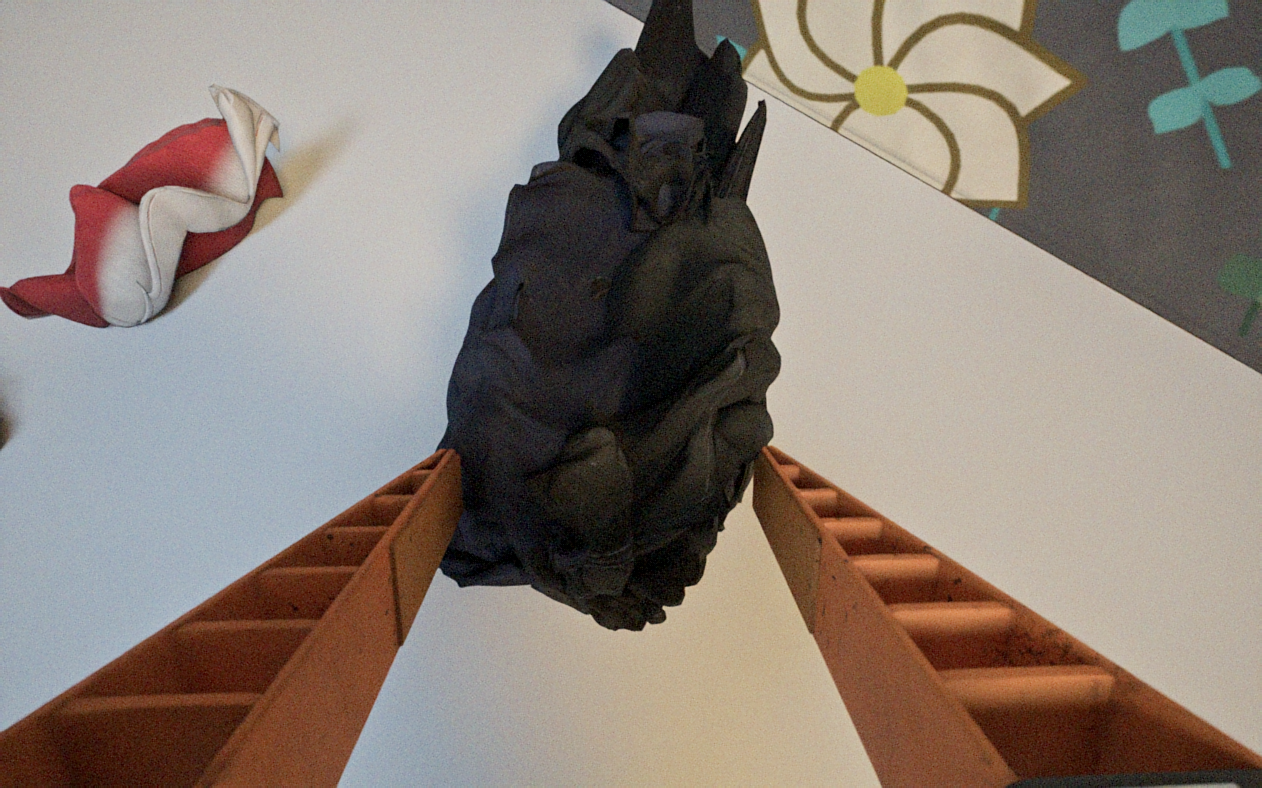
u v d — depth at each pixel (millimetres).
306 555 123
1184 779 70
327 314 265
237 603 107
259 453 238
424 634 220
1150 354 307
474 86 325
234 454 237
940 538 257
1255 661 251
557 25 350
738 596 238
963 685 86
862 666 107
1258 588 264
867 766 220
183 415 241
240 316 260
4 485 224
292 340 258
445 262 281
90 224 213
